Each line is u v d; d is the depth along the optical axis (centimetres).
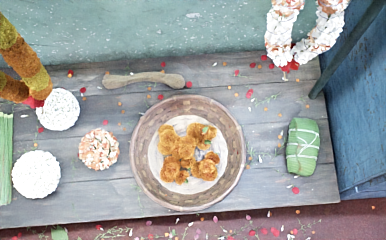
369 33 118.6
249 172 146.7
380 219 169.5
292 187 145.4
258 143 149.1
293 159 142.9
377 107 116.9
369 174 125.4
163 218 169.7
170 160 144.7
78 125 150.7
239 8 130.4
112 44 146.1
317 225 169.0
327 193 145.1
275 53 99.7
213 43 150.9
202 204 138.3
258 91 153.5
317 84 141.4
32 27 132.1
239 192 145.1
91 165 141.2
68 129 150.4
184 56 156.7
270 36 94.4
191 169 144.9
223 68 155.6
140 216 143.5
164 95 153.2
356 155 134.1
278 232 168.1
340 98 144.3
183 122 150.2
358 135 131.3
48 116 142.7
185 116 150.6
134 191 145.4
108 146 140.5
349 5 131.1
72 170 146.9
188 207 137.9
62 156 148.1
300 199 144.5
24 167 136.7
